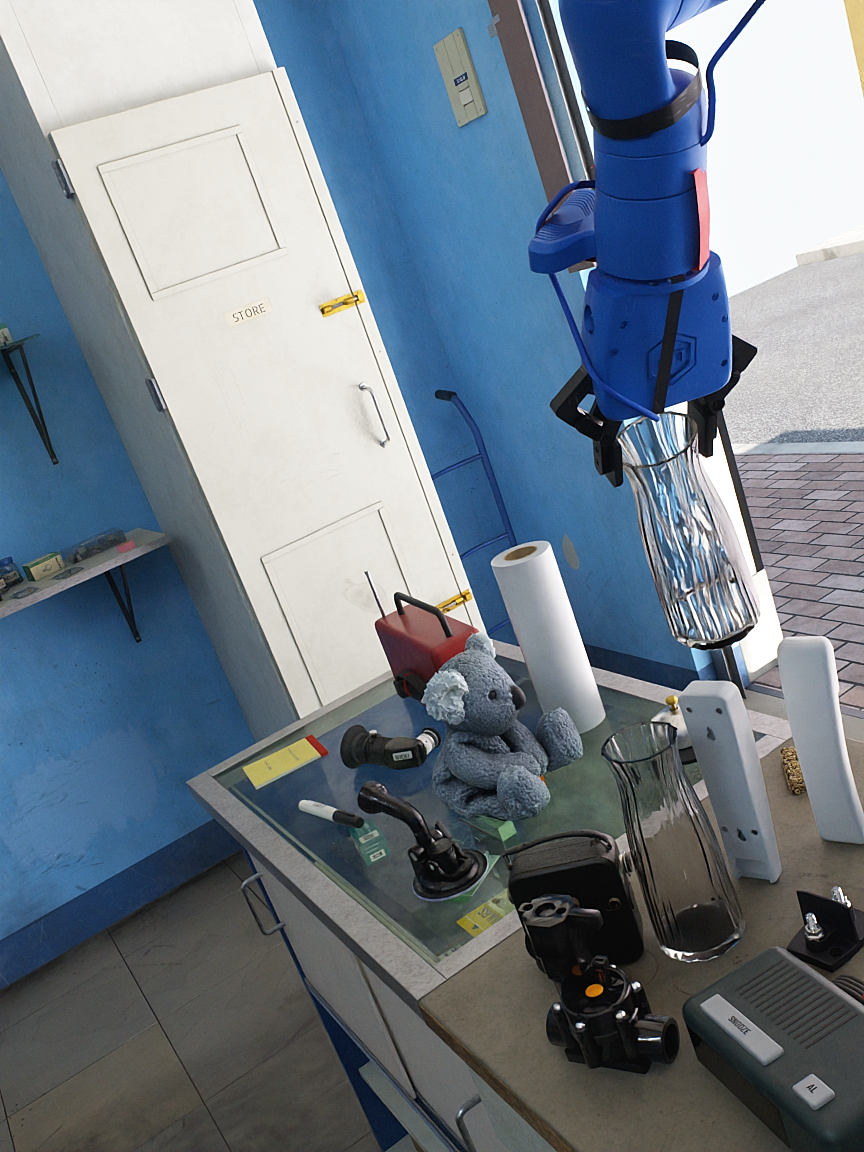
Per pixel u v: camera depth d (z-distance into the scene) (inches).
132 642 129.07
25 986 124.94
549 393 128.40
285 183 107.18
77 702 126.75
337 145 134.52
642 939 38.09
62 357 121.80
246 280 106.36
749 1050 29.32
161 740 132.07
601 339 28.69
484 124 116.35
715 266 28.18
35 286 119.65
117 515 126.60
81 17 98.09
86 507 124.83
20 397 120.16
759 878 40.12
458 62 114.65
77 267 108.12
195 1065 100.78
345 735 60.19
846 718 117.68
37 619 123.59
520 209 117.61
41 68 96.97
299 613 112.89
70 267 110.43
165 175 101.59
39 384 120.96
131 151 99.91
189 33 102.75
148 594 129.35
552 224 28.49
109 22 99.27
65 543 124.15
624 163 25.62
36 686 124.35
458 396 146.56
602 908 37.44
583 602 143.10
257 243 106.49
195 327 104.48
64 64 97.84
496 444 143.96
